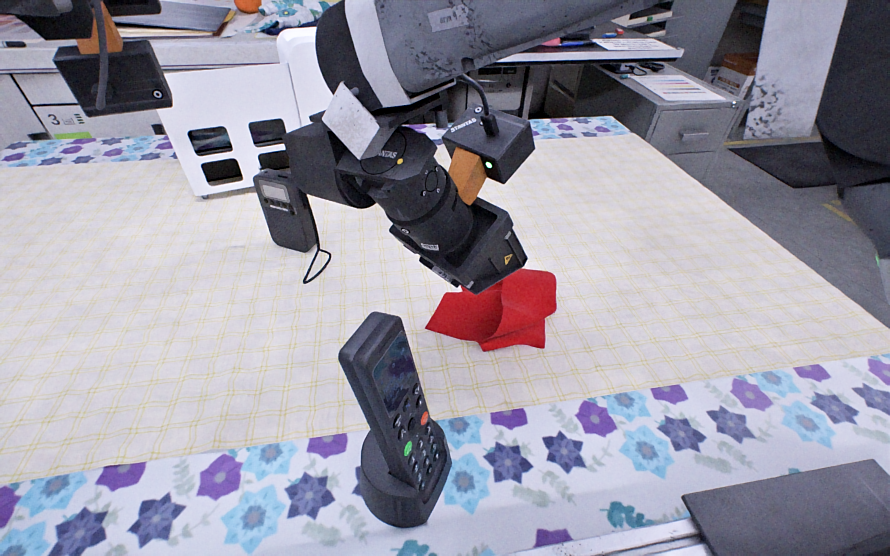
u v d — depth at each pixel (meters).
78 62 0.314
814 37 0.117
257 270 0.573
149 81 0.341
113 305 0.516
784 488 0.333
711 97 1.442
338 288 0.549
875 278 1.918
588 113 1.809
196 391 0.427
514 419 0.413
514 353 0.474
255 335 0.485
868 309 1.761
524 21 0.174
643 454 0.389
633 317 0.522
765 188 2.547
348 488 0.360
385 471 0.321
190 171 0.660
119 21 0.864
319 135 0.296
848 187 0.145
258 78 0.620
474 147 0.336
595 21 0.166
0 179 0.743
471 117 0.353
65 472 0.363
